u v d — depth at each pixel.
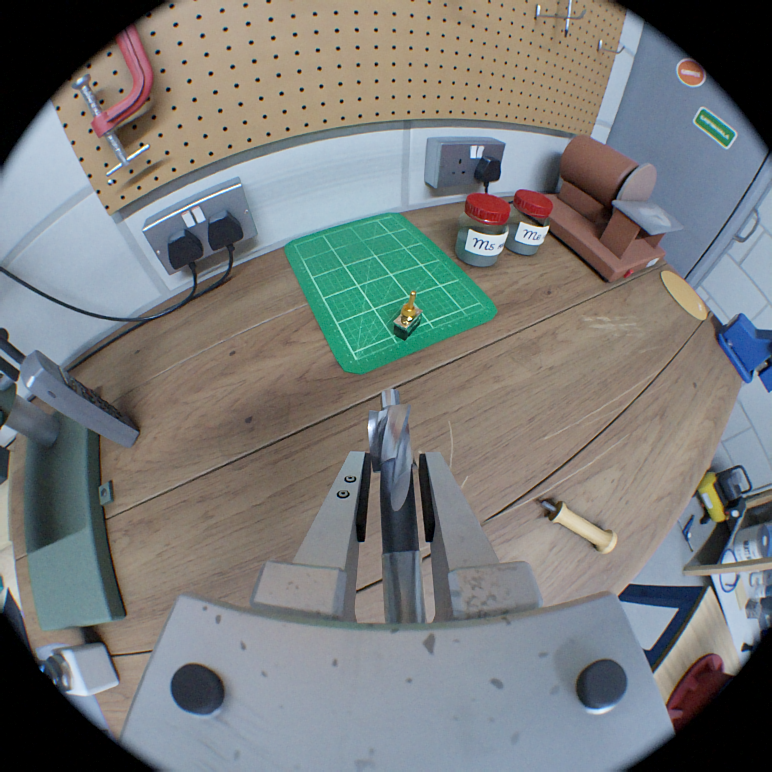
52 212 0.164
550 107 0.343
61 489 0.202
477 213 0.331
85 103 0.094
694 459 0.258
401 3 0.150
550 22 0.178
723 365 0.337
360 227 0.451
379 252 0.415
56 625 0.118
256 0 0.101
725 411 0.290
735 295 0.675
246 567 0.218
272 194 0.351
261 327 0.348
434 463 0.093
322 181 0.372
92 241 0.237
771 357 0.269
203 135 0.217
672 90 0.220
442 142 0.352
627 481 0.253
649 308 0.389
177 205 0.273
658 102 0.272
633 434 0.279
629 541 0.221
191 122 0.195
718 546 0.844
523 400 0.301
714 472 0.990
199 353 0.332
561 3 0.140
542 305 0.372
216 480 0.256
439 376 0.315
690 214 0.379
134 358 0.329
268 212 0.373
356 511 0.074
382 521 0.086
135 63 0.087
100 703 0.096
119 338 0.349
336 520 0.066
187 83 0.153
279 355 0.327
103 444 0.265
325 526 0.064
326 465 0.268
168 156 0.213
